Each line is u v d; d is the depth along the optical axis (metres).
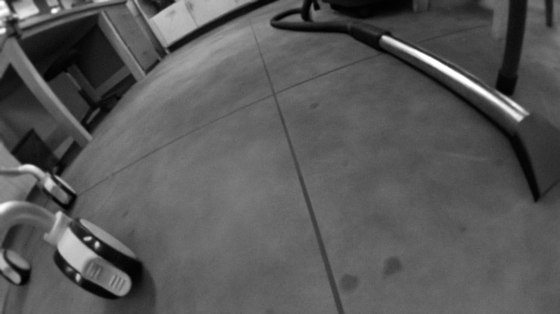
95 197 0.445
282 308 0.163
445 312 0.114
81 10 0.952
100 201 0.418
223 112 0.456
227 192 0.284
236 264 0.207
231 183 0.293
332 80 0.386
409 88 0.295
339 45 0.498
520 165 0.151
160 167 0.402
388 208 0.191
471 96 0.211
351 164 0.242
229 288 0.191
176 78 0.935
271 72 0.516
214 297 0.189
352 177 0.230
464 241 0.141
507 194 0.144
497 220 0.136
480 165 0.175
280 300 0.169
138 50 1.606
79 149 0.967
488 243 0.129
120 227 0.321
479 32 0.342
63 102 1.314
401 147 0.231
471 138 0.199
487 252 0.125
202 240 0.243
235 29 1.360
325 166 0.255
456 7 0.482
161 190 0.346
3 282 0.335
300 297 0.165
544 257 0.093
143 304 0.203
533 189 0.127
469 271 0.124
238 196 0.272
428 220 0.167
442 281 0.130
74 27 1.125
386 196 0.200
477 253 0.129
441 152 0.205
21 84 0.896
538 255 0.098
